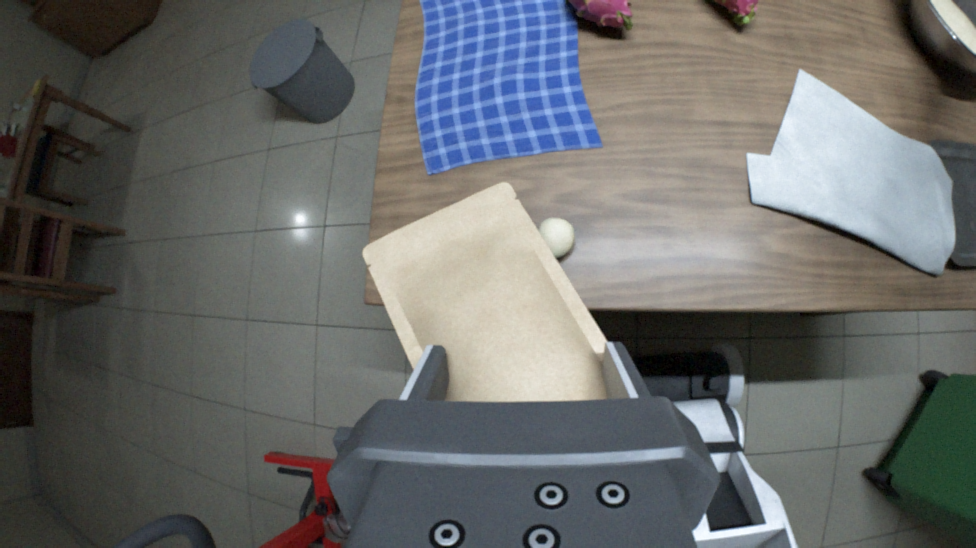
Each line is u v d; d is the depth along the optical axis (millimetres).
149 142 1924
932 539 859
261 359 1528
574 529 77
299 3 1771
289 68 1253
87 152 1994
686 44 484
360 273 1471
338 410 1428
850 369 1066
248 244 1612
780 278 427
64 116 2299
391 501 86
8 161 1229
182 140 1832
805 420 1086
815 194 415
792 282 423
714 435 571
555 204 497
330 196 1542
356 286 1469
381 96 1554
